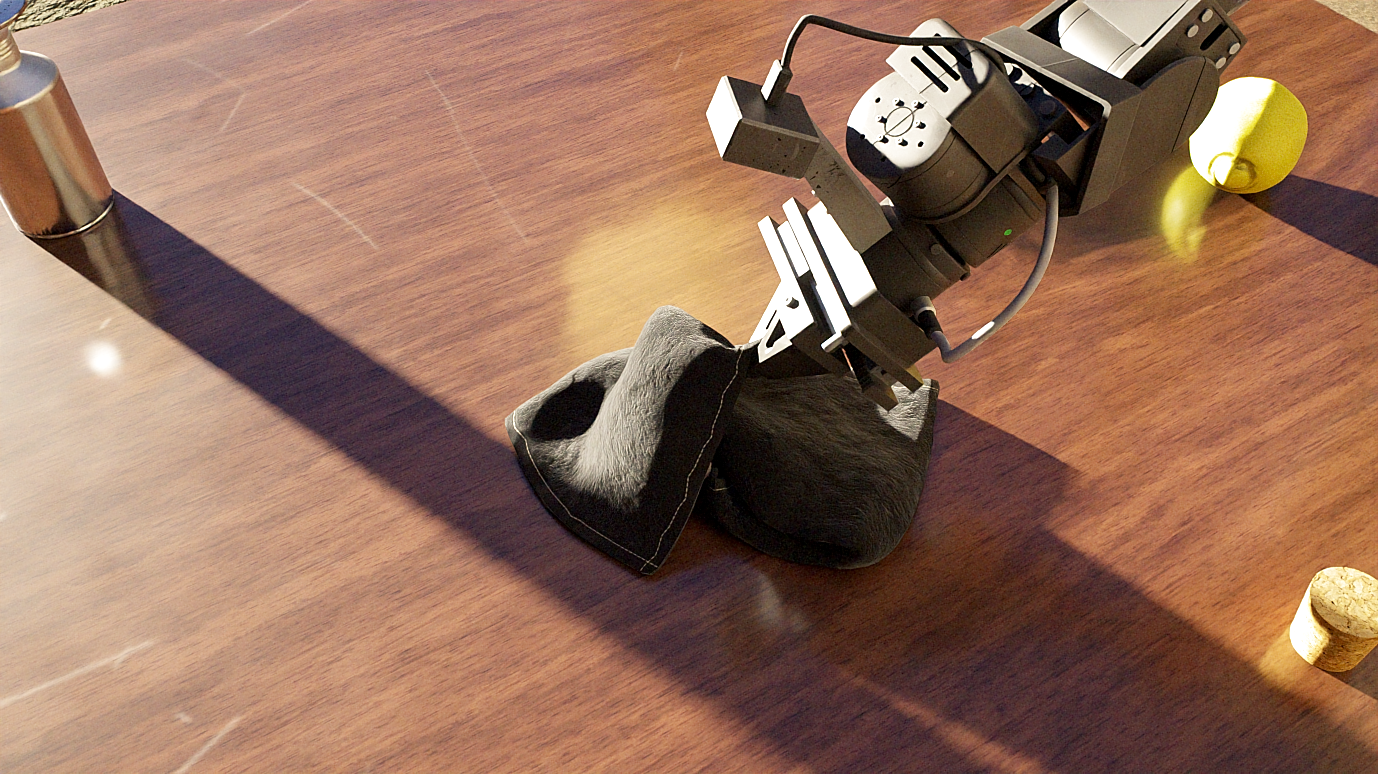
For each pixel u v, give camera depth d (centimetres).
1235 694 61.9
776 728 61.0
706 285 83.0
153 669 63.7
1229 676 62.6
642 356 68.2
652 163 92.3
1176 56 56.8
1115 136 56.4
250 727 61.4
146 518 70.4
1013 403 75.4
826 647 64.1
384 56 102.7
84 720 61.8
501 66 101.4
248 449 73.8
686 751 60.3
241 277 84.2
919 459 71.1
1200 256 84.4
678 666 63.4
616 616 65.5
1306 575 66.7
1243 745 60.1
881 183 56.8
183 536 69.5
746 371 66.5
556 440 72.8
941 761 59.7
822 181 58.7
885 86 57.8
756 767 59.6
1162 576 66.8
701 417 66.6
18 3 77.9
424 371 77.9
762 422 68.0
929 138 55.2
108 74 101.4
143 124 96.5
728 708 61.8
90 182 86.6
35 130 81.4
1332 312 80.5
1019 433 73.8
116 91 99.7
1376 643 60.6
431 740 60.8
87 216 87.4
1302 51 101.3
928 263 61.4
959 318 80.6
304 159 93.2
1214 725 60.8
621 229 87.1
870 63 101.0
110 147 94.5
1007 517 69.6
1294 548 67.9
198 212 89.0
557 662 63.7
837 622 65.1
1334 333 79.2
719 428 66.5
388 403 76.1
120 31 105.9
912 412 73.4
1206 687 62.2
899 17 105.7
